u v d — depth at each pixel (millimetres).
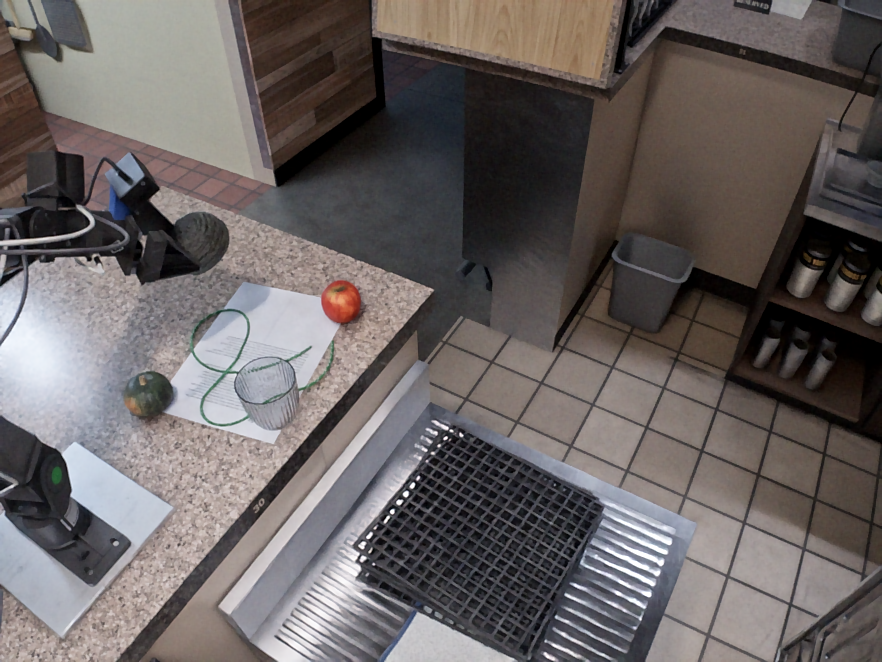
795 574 1808
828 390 2132
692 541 1901
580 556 1042
